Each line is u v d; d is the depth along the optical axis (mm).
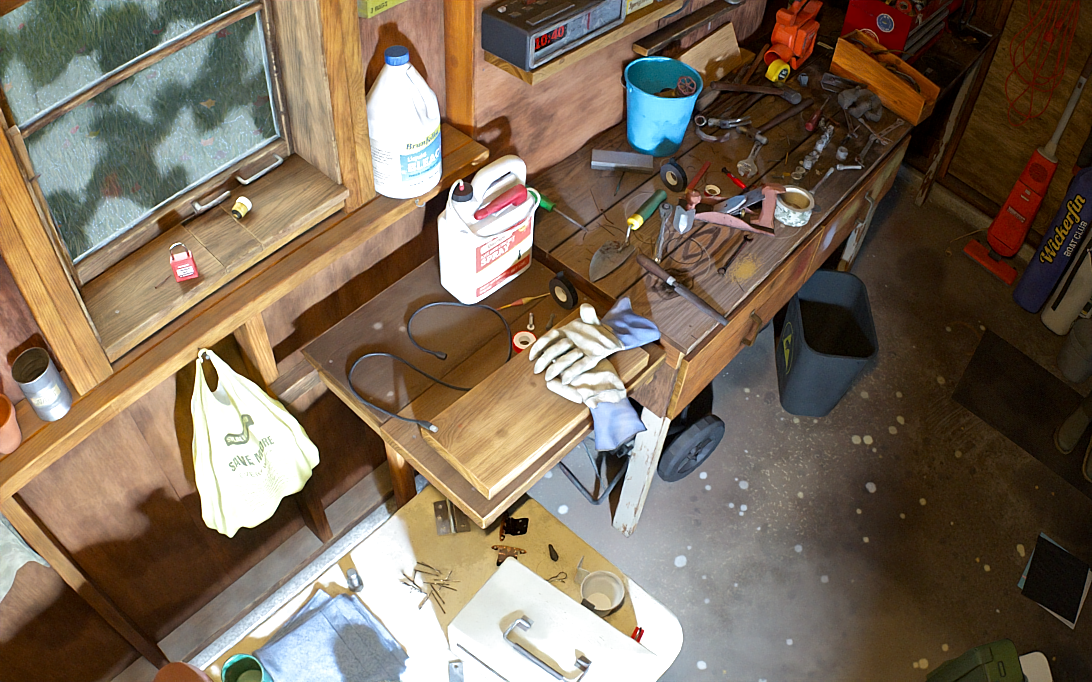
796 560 2432
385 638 1515
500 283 1849
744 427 2736
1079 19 2523
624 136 2164
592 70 1955
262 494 1682
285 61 1434
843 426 2745
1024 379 2885
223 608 2176
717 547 2460
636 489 2270
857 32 2392
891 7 2283
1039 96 2860
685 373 1816
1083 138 2798
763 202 1901
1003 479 2609
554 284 1812
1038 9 2642
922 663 2200
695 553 2447
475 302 1829
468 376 1715
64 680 1835
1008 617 2278
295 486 1786
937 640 2245
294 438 1701
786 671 2206
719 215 1940
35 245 1095
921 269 3243
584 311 1650
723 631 2289
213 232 1473
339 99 1424
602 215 1968
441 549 1646
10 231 1046
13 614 1567
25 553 1474
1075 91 2627
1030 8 2667
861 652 2234
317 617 1529
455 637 1414
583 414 1636
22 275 1104
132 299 1367
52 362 1264
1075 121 2787
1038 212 3161
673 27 2076
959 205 3453
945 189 3500
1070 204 2748
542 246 1897
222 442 1576
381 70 1497
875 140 2229
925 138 3529
